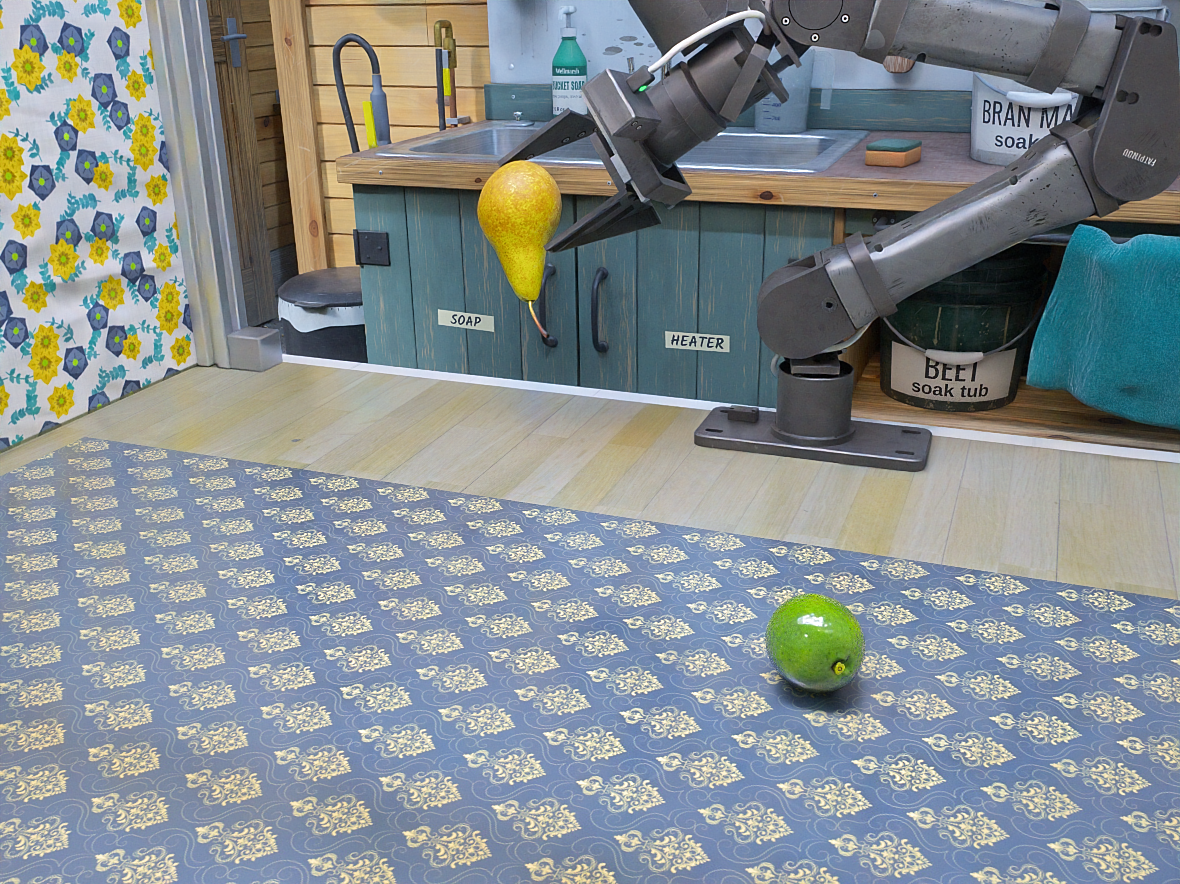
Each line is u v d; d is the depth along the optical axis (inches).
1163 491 34.62
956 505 33.93
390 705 24.91
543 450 38.41
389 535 32.58
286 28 104.75
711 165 73.41
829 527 32.71
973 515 33.29
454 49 98.36
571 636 27.42
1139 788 22.00
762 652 26.63
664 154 35.26
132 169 42.96
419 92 103.07
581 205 76.19
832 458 36.99
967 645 26.77
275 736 23.95
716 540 31.97
